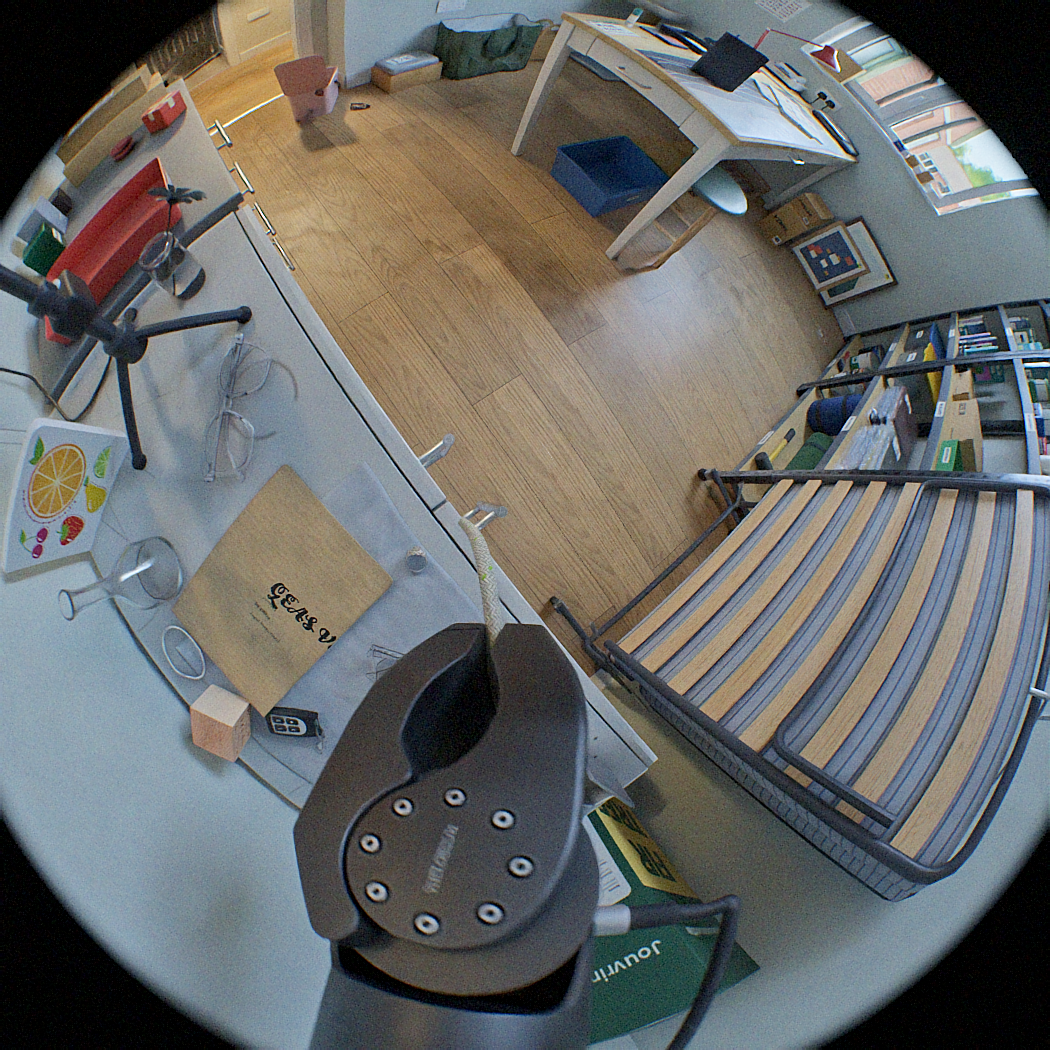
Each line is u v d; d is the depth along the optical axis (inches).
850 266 48.03
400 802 2.59
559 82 40.48
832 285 54.65
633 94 44.63
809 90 20.59
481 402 44.00
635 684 44.95
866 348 56.13
